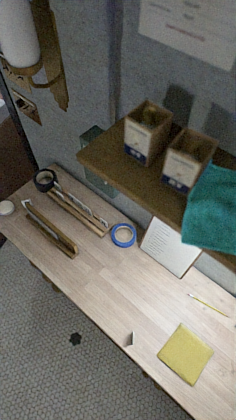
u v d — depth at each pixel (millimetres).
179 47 497
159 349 929
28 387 1626
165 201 522
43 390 1619
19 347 1736
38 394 1609
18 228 1163
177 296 1021
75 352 1724
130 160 574
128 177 551
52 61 782
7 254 2059
